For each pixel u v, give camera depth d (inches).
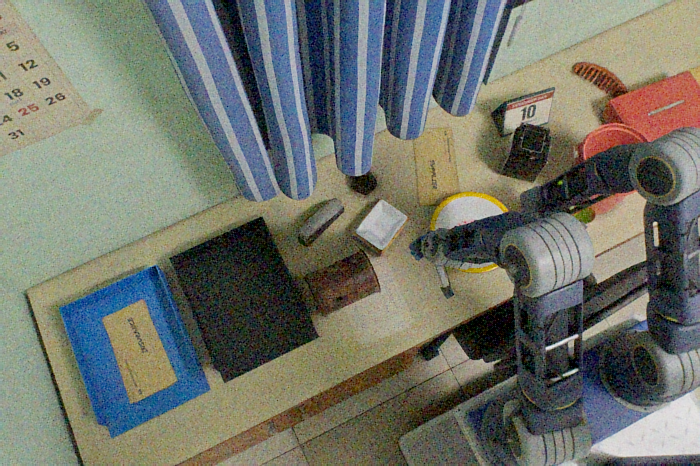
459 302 63.12
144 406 60.19
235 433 59.37
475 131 69.41
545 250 33.12
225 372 61.11
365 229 64.59
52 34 38.19
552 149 68.52
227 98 41.45
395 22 45.24
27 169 48.15
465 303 63.08
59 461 56.14
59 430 59.03
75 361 61.89
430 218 66.14
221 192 65.52
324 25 45.40
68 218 56.67
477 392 89.38
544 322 35.43
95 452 59.04
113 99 45.69
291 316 62.81
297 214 66.57
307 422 88.47
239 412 60.00
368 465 86.44
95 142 49.03
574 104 70.30
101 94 44.67
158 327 62.69
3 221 52.59
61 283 64.54
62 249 60.95
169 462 58.63
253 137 47.49
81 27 38.72
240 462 86.88
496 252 37.20
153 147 53.10
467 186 67.26
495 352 66.08
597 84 71.09
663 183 37.07
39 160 47.87
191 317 63.12
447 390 89.55
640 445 49.35
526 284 34.35
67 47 39.59
